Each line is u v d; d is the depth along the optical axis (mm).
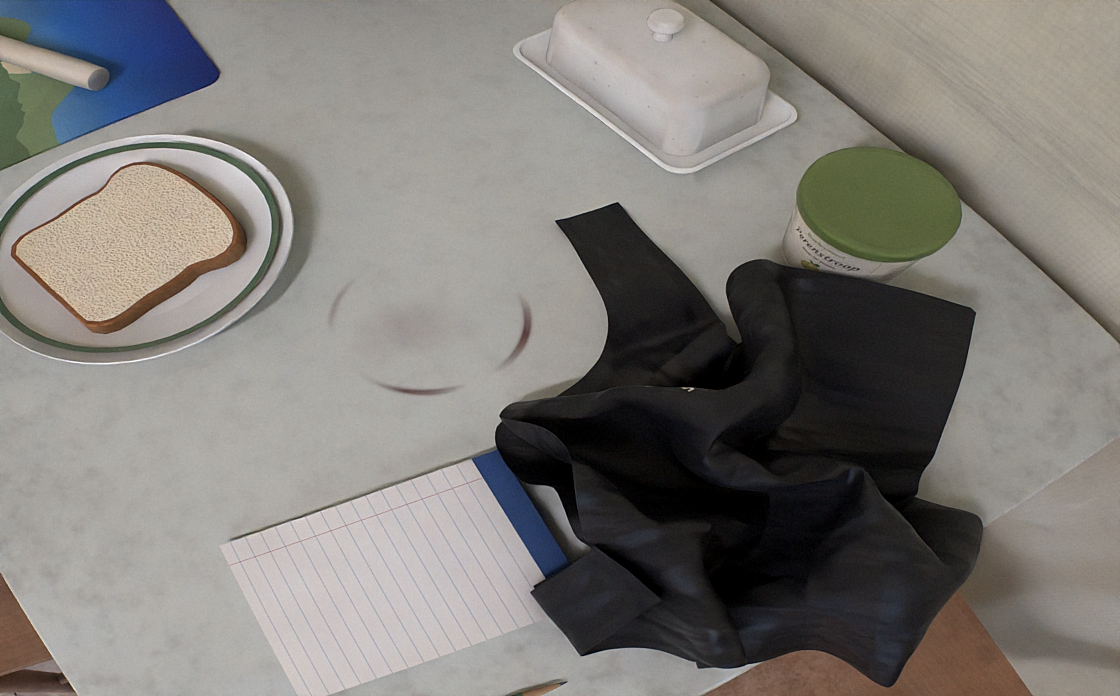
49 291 484
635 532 386
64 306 480
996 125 512
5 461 465
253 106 565
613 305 495
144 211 507
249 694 419
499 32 593
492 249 521
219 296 494
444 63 580
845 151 464
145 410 479
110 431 474
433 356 494
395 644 423
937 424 460
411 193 537
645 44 512
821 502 429
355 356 493
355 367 490
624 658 429
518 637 433
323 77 575
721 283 514
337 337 498
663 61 506
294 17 599
